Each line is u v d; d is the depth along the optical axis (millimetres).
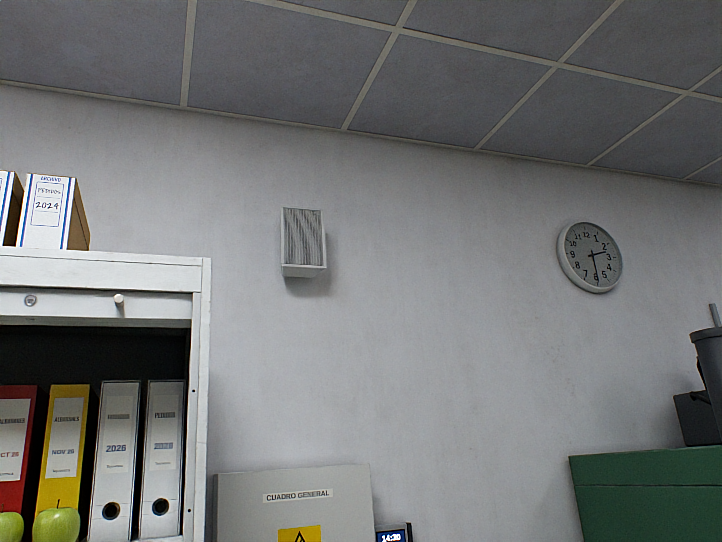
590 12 1679
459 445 1890
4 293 1010
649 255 2526
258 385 1734
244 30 1653
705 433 2078
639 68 1942
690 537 1530
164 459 1191
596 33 1765
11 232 1266
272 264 1891
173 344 1660
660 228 2614
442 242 2162
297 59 1784
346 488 1587
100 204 1765
